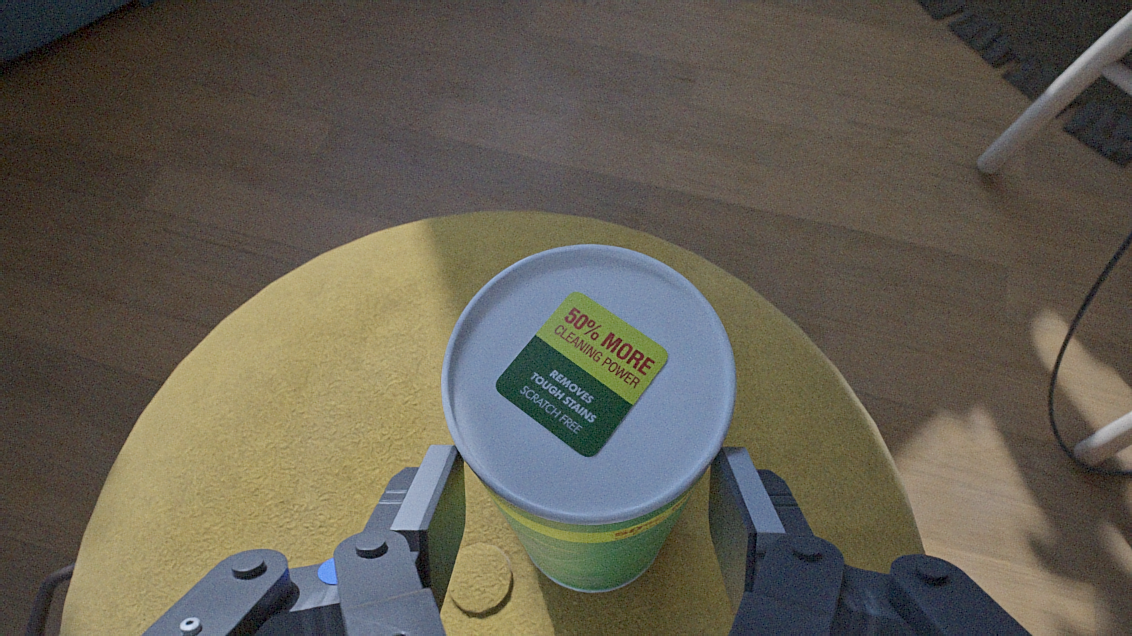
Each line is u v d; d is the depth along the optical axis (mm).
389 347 363
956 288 809
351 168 904
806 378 361
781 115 915
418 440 341
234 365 369
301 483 336
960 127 899
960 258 824
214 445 346
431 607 98
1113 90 911
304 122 937
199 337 816
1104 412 745
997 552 692
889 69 940
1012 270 816
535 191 881
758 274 824
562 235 401
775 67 947
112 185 908
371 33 996
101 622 322
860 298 808
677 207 865
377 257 397
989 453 732
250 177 904
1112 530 696
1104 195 852
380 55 979
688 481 150
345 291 383
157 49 1002
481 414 160
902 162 880
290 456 342
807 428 345
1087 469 706
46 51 1008
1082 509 705
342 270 395
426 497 138
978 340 783
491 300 171
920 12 980
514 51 974
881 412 754
